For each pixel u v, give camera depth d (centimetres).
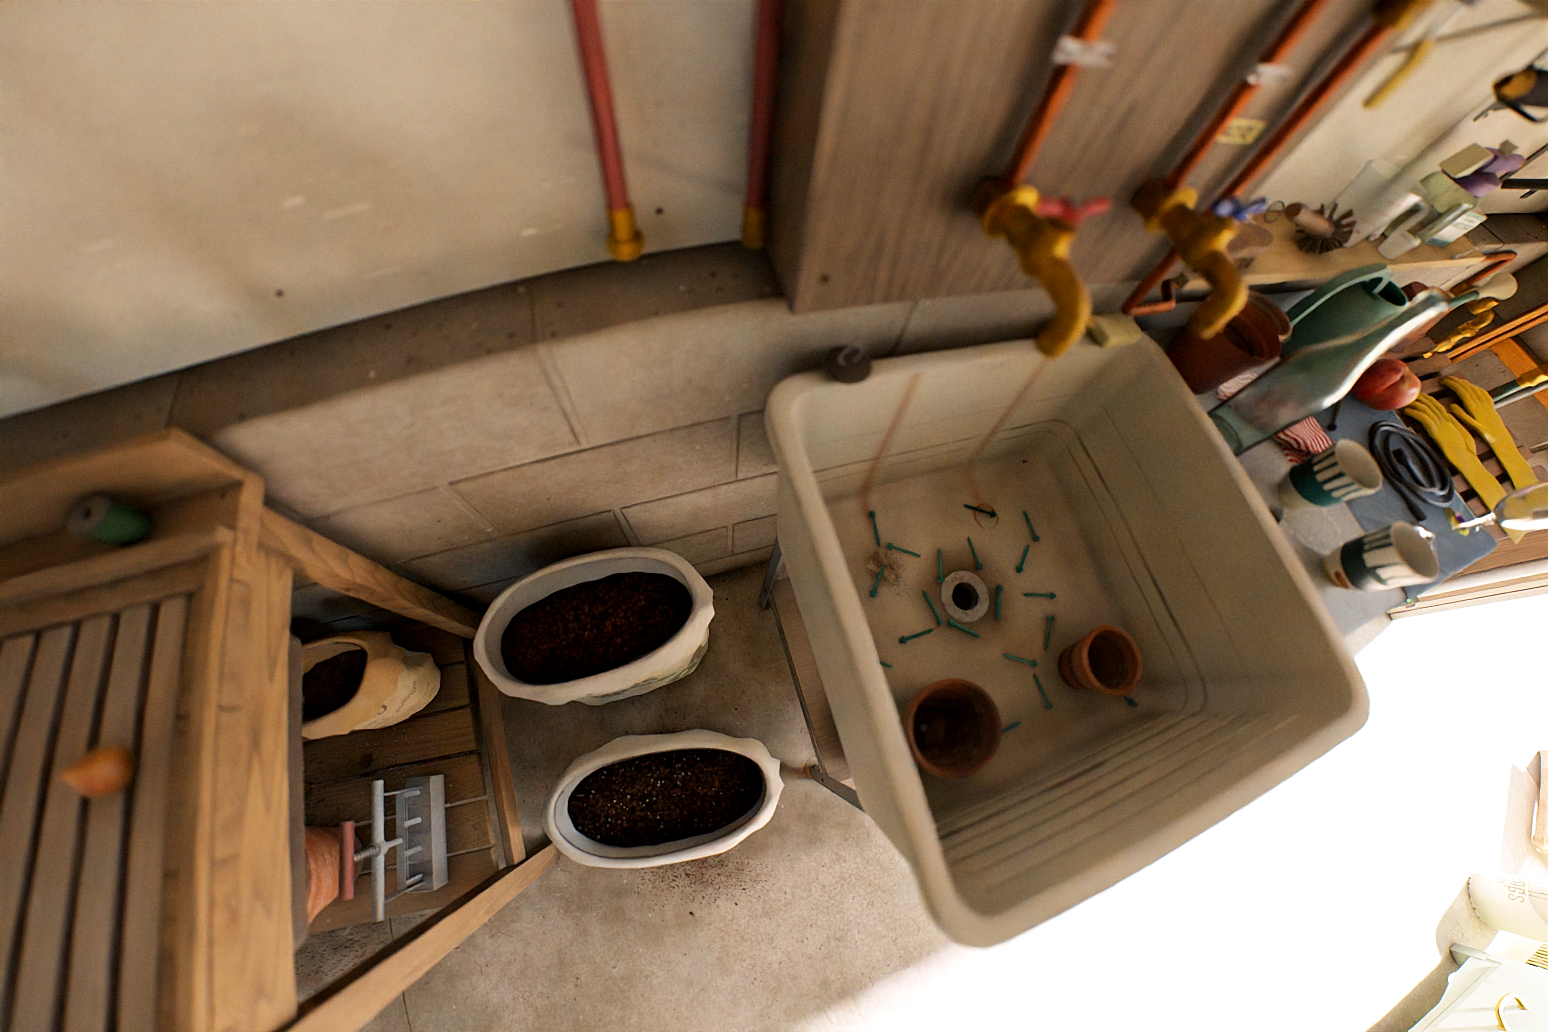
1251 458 63.6
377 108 30.4
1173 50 28.6
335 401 42.7
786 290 48.9
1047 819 49.2
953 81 28.5
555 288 49.0
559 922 98.8
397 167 34.6
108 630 37.3
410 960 49.8
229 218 32.8
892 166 33.9
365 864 81.1
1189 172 37.2
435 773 89.0
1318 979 98.4
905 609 77.8
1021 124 32.4
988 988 97.7
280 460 46.9
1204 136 34.5
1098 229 44.9
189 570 39.8
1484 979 90.2
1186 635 65.0
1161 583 68.1
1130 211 43.3
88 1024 26.0
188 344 40.6
